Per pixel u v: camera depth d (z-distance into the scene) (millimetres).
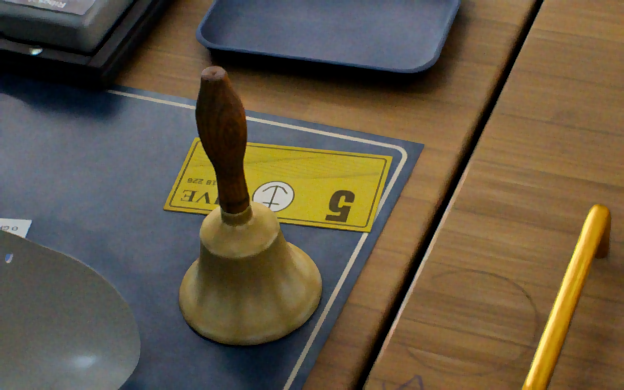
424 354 797
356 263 851
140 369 807
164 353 814
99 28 991
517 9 1016
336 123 945
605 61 966
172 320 831
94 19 982
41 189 922
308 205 889
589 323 803
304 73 985
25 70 1003
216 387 793
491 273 837
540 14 1010
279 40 1007
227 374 799
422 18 1011
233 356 808
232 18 1028
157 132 953
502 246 852
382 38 999
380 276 843
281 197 896
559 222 862
